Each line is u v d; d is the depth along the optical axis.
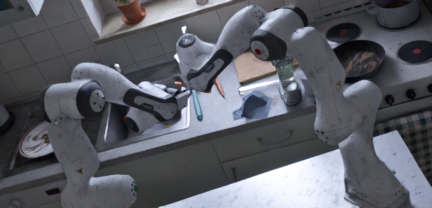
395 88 2.277
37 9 2.354
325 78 1.790
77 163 1.803
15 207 2.573
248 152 2.458
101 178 1.918
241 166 2.504
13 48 2.805
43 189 2.550
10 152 2.693
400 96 2.301
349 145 1.914
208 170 2.512
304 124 2.377
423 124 2.287
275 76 2.521
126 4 2.757
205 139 2.392
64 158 1.792
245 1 2.699
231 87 2.558
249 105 2.374
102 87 1.889
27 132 2.741
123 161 2.448
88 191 1.894
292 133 2.404
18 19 2.340
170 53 2.853
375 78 2.330
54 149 1.789
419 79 2.255
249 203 2.169
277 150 2.457
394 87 2.274
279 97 2.407
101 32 2.819
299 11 1.867
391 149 2.157
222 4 2.679
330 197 2.075
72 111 1.776
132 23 2.772
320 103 1.827
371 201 1.979
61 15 2.709
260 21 1.868
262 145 2.437
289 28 1.820
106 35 2.780
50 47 2.809
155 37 2.797
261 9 1.894
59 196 2.579
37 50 2.817
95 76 1.860
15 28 2.741
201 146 2.428
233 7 2.715
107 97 1.940
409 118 2.286
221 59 1.998
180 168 2.499
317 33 1.784
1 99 2.982
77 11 2.699
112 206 1.889
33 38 2.776
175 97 2.276
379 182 1.949
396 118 2.312
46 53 2.828
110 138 2.614
